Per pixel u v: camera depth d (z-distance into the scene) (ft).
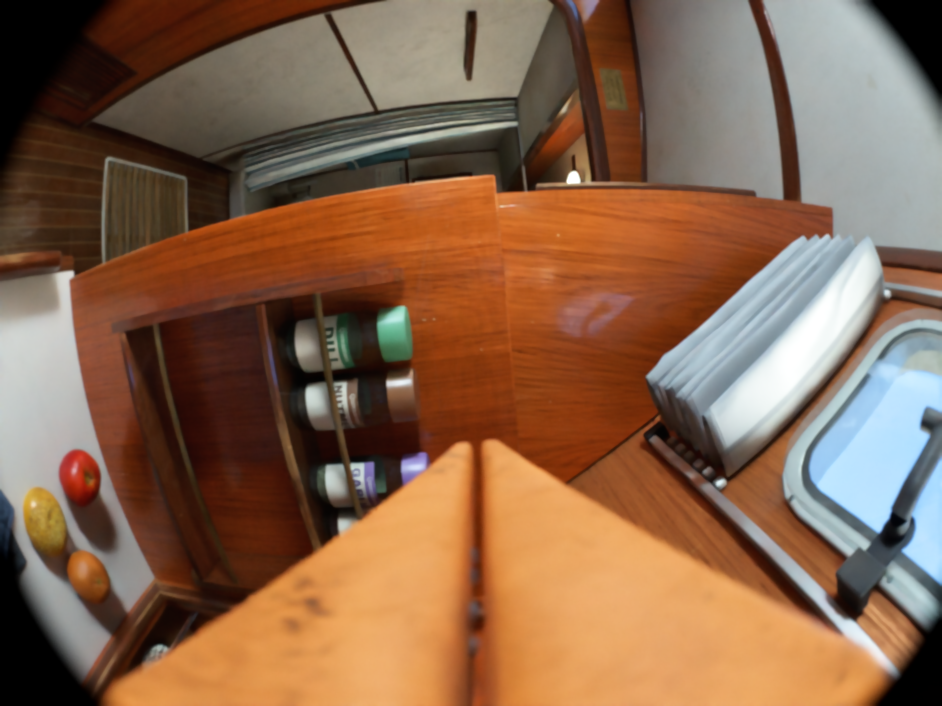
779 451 0.859
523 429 1.358
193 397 1.156
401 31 3.513
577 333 1.310
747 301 1.084
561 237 1.249
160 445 1.031
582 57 2.996
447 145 8.383
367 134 6.049
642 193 1.236
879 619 0.326
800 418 0.882
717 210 1.260
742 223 1.274
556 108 3.940
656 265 1.284
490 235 1.133
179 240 1.056
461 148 8.742
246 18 2.399
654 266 1.284
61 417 0.947
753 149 1.809
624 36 2.981
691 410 0.943
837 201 1.255
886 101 0.763
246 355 1.146
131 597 1.076
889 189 0.921
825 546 0.557
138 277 1.061
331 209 1.086
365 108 5.618
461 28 3.616
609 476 1.294
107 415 1.139
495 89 5.531
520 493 0.200
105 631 0.802
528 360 1.315
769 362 0.845
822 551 0.554
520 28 3.692
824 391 0.875
